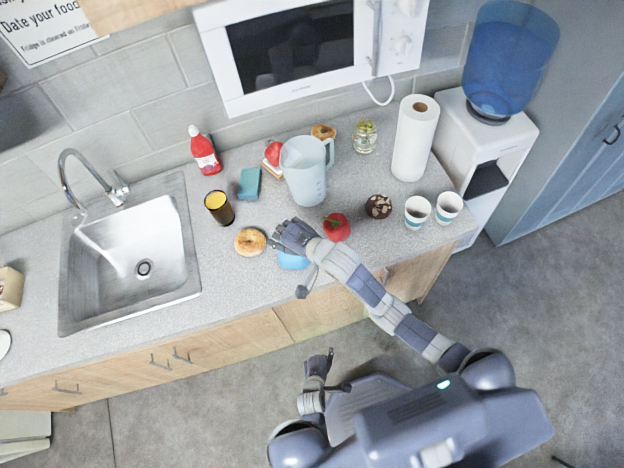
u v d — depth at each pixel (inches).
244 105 28.20
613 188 77.10
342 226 40.03
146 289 47.69
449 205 42.10
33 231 46.23
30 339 37.55
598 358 63.13
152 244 51.42
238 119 47.15
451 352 29.56
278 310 46.67
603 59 36.93
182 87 39.84
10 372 35.43
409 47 26.87
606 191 77.06
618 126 47.50
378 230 42.62
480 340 68.33
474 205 59.26
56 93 33.53
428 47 46.75
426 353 31.15
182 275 48.52
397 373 66.58
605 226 78.93
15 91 31.46
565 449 55.29
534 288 72.77
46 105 34.08
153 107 40.52
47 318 38.96
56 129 37.05
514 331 68.45
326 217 44.01
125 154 44.62
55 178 42.71
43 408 54.96
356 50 27.17
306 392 37.57
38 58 29.58
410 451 15.73
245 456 59.95
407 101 38.11
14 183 40.33
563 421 57.90
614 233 77.68
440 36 45.59
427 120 36.44
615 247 75.71
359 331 71.53
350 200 45.05
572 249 76.62
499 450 20.81
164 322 38.28
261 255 41.94
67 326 38.24
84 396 55.55
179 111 42.53
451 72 52.32
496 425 21.72
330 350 44.51
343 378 66.89
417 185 45.59
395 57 28.94
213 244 43.10
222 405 65.20
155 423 63.41
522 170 61.11
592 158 54.66
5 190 40.56
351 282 29.42
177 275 48.56
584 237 77.93
